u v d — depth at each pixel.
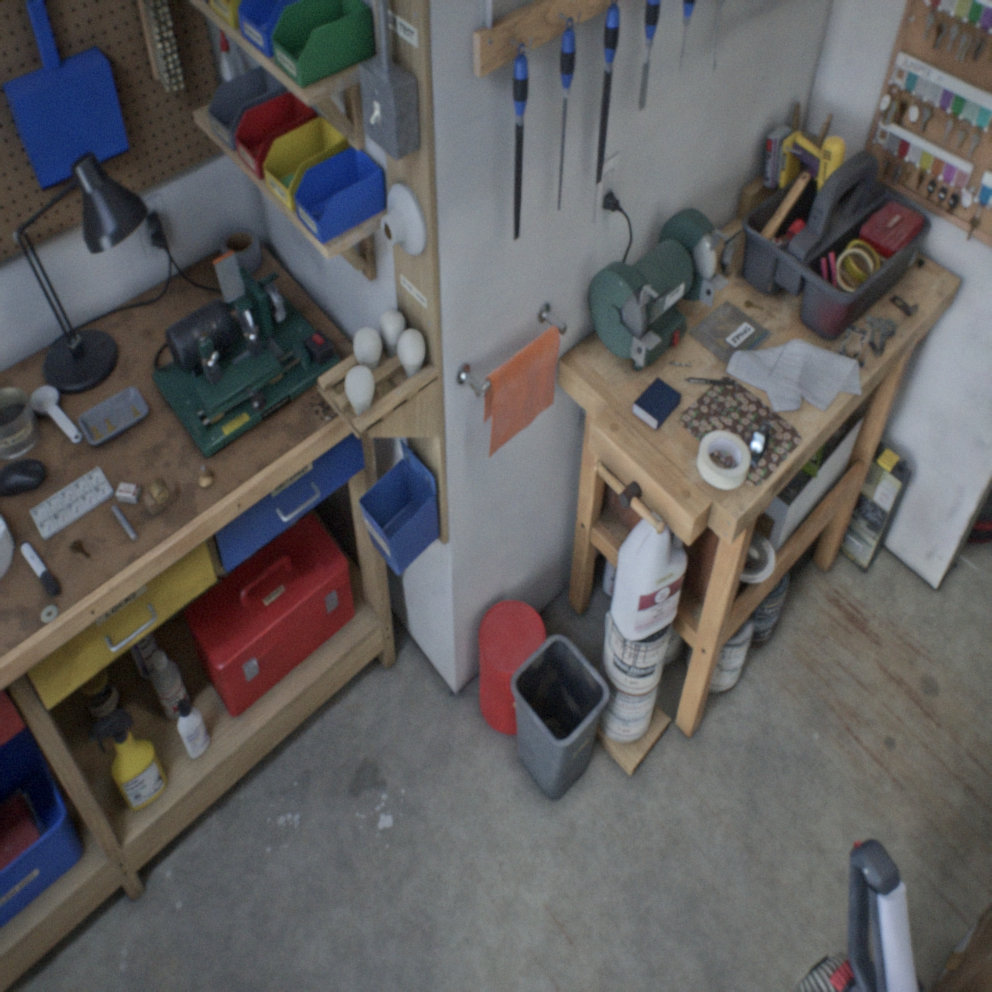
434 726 2.487
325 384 1.760
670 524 1.887
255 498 1.794
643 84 1.779
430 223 1.591
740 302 2.223
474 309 1.787
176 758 2.208
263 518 1.885
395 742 2.459
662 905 2.205
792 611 2.715
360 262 1.846
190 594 1.830
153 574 1.687
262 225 2.291
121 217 1.635
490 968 2.119
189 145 2.021
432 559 2.268
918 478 2.646
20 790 2.095
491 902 2.209
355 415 1.728
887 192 2.265
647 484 1.897
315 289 2.196
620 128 1.867
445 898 2.214
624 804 2.357
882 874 1.171
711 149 2.181
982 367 2.348
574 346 2.135
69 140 1.769
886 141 2.302
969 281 2.286
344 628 2.431
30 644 1.555
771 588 2.373
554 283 1.952
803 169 2.395
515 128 1.568
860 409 2.402
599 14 1.656
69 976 2.107
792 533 2.375
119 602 1.658
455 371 1.835
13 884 1.927
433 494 2.020
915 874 2.251
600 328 2.036
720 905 2.206
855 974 1.281
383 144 1.505
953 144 2.176
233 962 2.126
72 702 2.297
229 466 1.800
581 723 2.164
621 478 1.967
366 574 2.383
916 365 2.504
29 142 1.714
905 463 2.561
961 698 2.543
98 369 1.939
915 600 2.739
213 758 2.208
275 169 1.761
